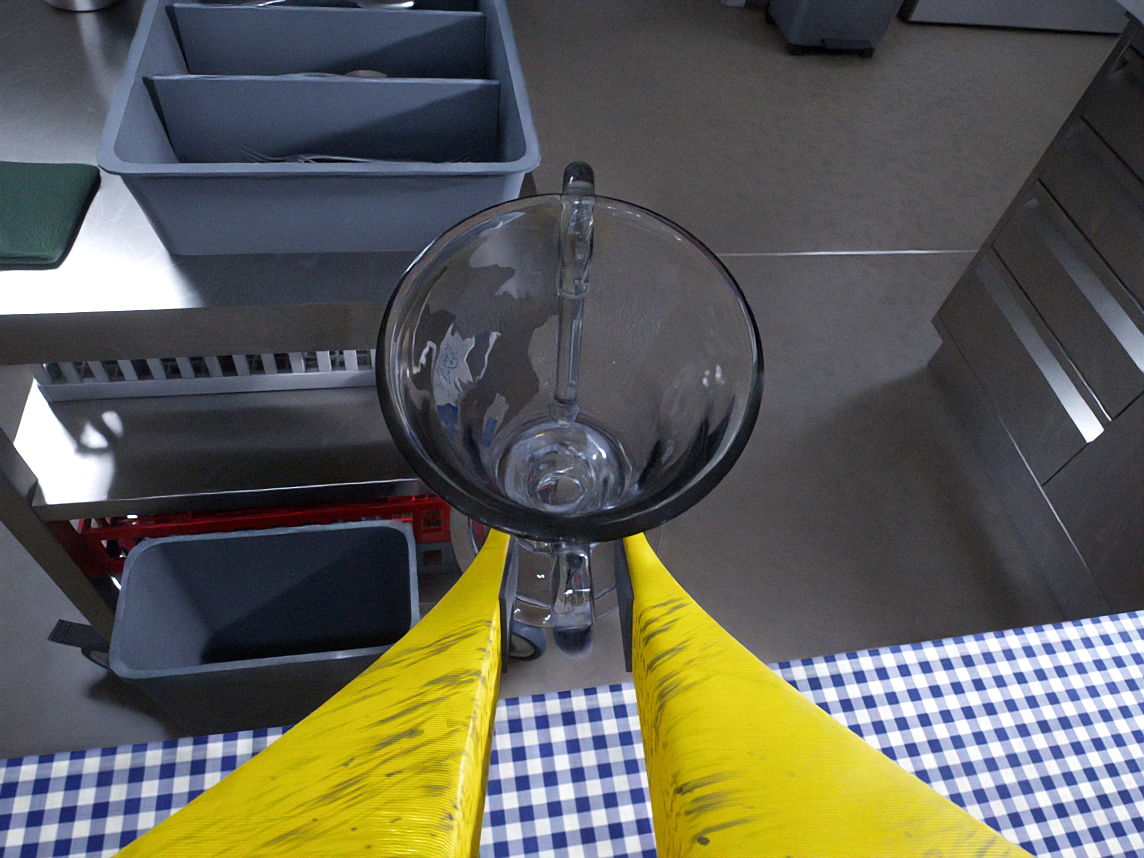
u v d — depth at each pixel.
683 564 1.518
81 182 0.695
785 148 2.428
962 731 0.486
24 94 0.779
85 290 0.634
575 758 0.450
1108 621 0.545
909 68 2.847
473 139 0.764
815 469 1.694
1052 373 1.473
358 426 0.948
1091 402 1.378
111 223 0.683
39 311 0.615
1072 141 1.400
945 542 1.619
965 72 2.883
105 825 0.402
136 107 0.648
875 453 1.740
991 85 2.847
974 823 0.074
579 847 0.422
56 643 1.290
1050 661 0.521
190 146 0.721
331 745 0.086
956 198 2.378
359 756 0.084
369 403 0.970
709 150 2.372
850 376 1.873
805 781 0.080
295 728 0.090
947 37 3.042
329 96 0.705
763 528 1.588
